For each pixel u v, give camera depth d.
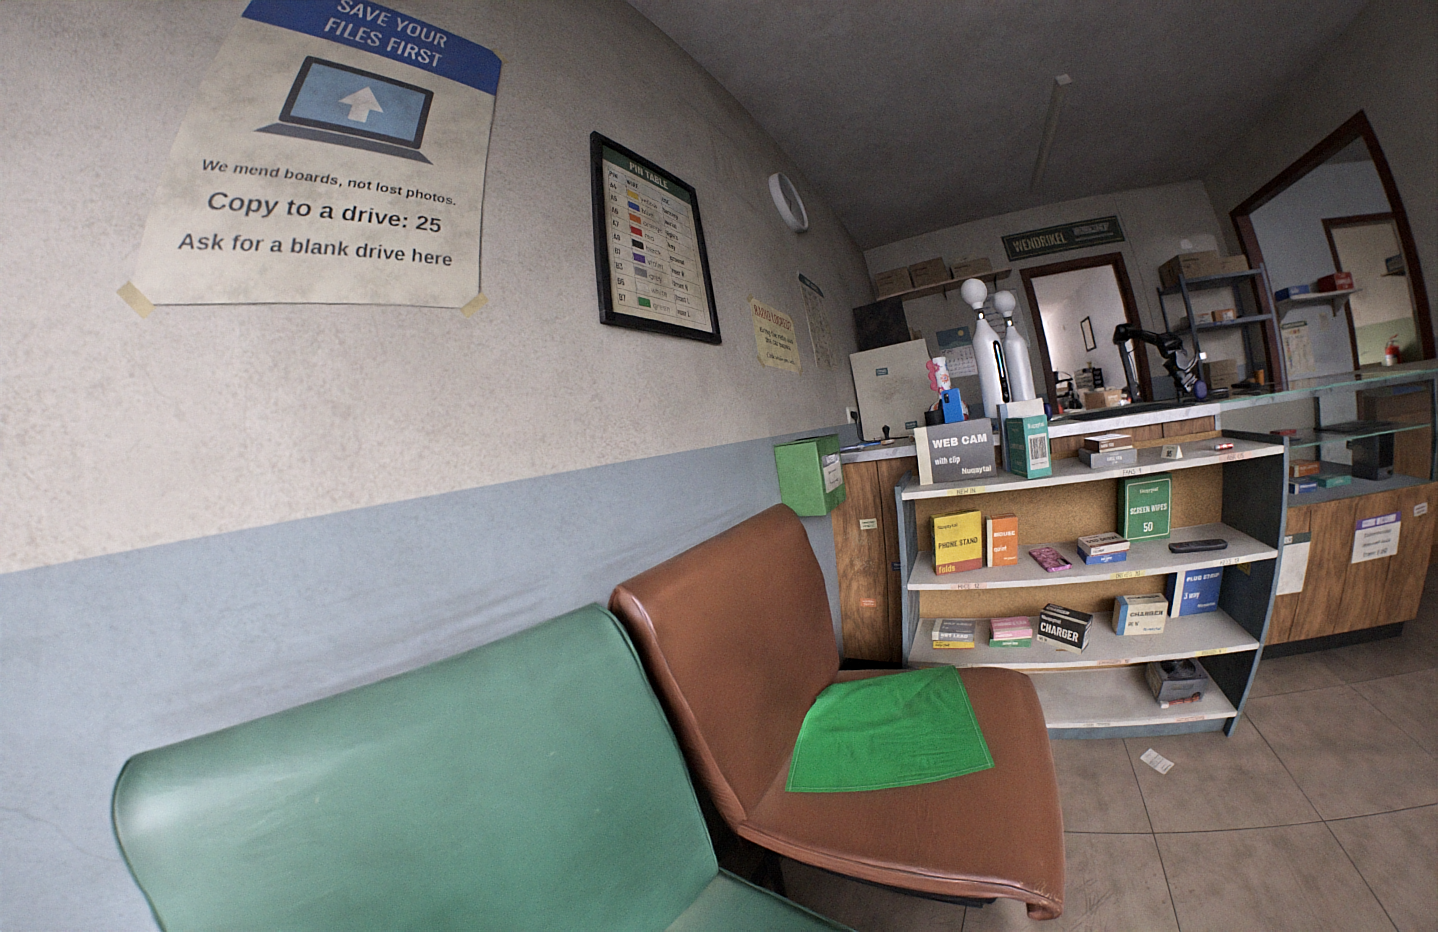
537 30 0.441
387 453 0.309
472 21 0.324
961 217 2.357
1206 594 0.476
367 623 0.259
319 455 0.244
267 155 0.153
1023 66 0.844
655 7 0.726
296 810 0.087
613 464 0.583
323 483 0.246
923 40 0.850
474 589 0.373
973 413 2.688
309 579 0.218
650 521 0.632
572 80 0.530
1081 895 0.229
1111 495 0.722
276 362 0.205
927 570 0.948
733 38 0.905
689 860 0.289
